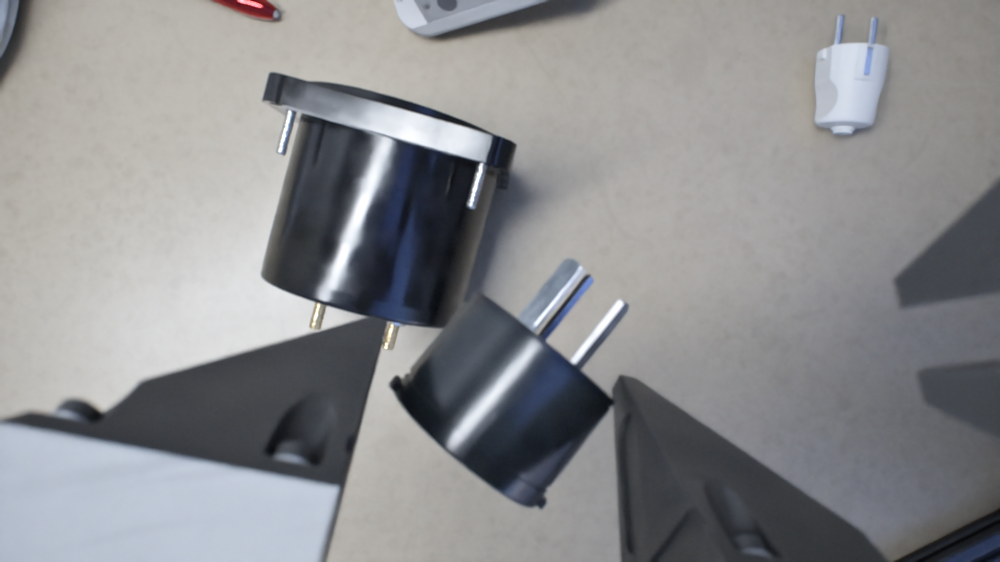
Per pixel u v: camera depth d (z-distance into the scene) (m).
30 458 0.077
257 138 0.396
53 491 0.075
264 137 0.396
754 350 0.402
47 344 0.391
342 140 0.296
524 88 0.400
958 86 0.408
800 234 0.404
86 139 0.393
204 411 0.096
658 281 0.401
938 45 0.408
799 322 0.403
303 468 0.089
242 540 0.077
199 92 0.395
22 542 0.070
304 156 0.307
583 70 0.401
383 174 0.294
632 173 0.402
